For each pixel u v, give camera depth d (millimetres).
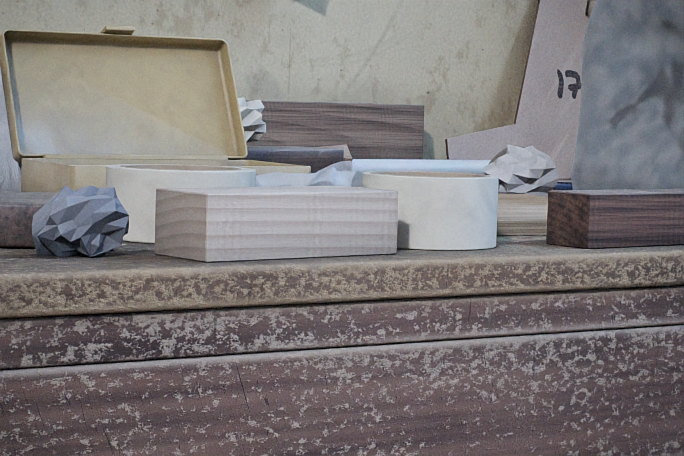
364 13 2114
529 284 1125
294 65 2065
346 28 2102
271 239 1044
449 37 2188
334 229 1074
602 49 1613
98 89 1431
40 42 1420
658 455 1207
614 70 1597
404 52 2152
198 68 1484
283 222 1049
